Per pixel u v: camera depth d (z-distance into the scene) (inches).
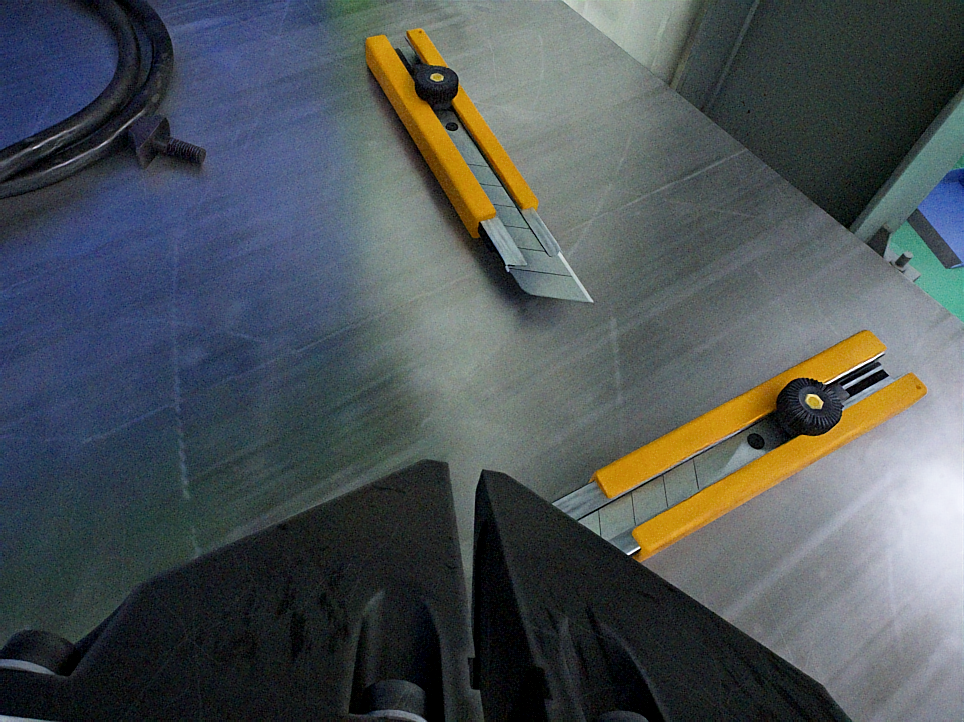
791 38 48.62
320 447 9.64
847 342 10.72
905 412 10.83
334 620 2.46
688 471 9.43
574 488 9.63
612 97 14.66
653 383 10.72
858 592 9.16
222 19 15.00
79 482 9.07
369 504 3.50
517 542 3.43
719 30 49.64
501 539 3.42
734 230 12.75
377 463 9.58
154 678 2.00
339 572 2.79
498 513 3.74
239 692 2.01
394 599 2.73
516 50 15.31
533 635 2.64
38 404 9.63
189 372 10.12
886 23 43.06
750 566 9.23
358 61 14.59
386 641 2.56
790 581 9.16
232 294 10.96
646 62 51.06
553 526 3.73
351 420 9.92
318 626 2.41
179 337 10.44
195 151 12.25
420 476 4.03
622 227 12.54
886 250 49.97
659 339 11.20
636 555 8.92
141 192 12.00
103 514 8.87
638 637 2.79
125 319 10.53
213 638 2.22
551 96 14.50
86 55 13.93
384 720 2.03
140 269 11.08
